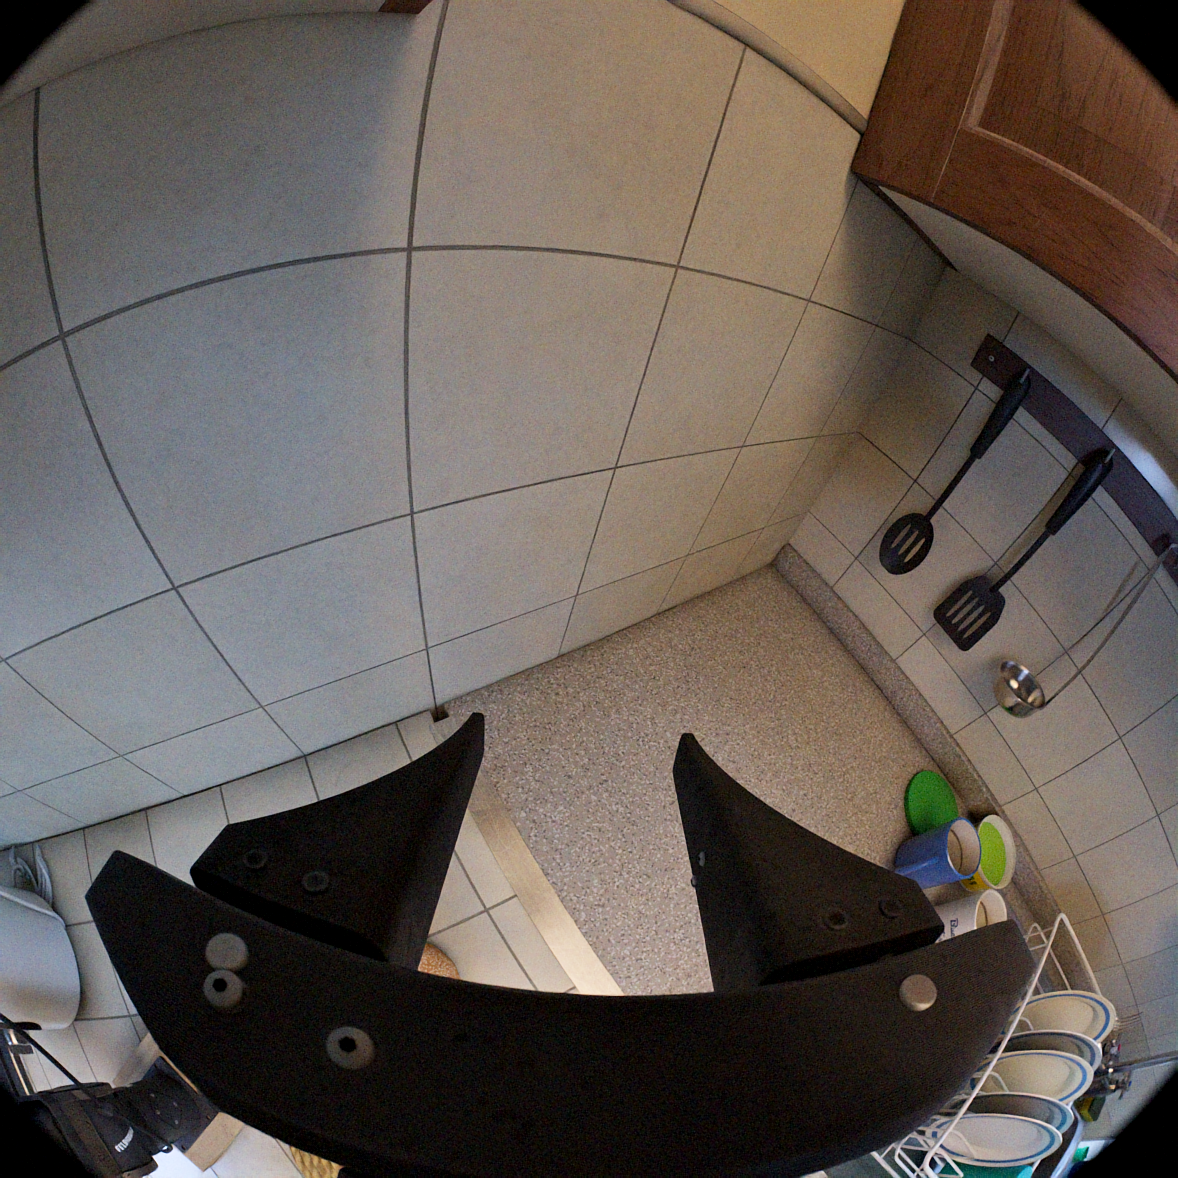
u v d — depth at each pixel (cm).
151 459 14.6
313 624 29.1
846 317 34.5
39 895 16.7
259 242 11.5
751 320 29.5
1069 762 35.4
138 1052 11.9
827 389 42.8
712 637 62.7
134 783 27.3
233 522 20.0
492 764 45.4
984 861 41.5
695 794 10.1
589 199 17.3
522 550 36.5
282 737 36.6
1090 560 31.3
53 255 5.5
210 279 11.3
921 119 13.5
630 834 43.2
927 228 24.1
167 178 7.0
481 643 43.8
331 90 8.1
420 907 6.4
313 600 27.6
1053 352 28.3
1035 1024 18.6
